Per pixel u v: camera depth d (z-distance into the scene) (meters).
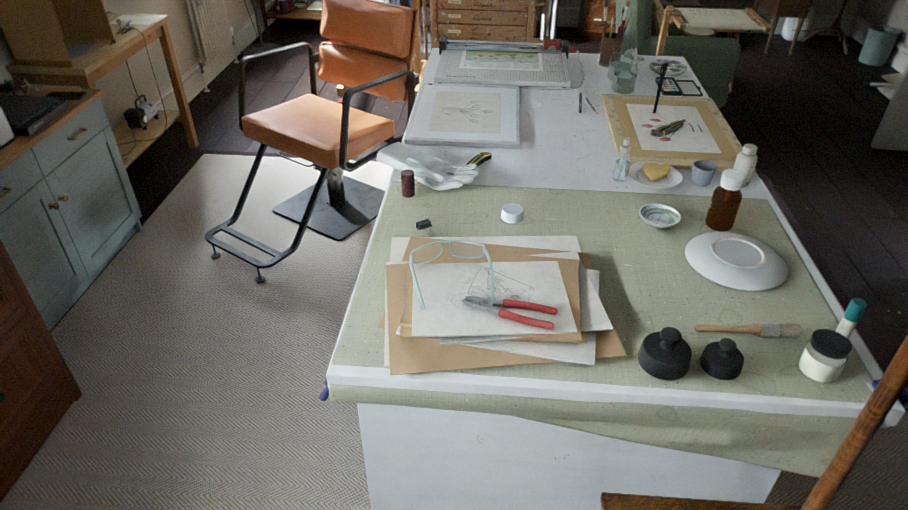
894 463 2.024
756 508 1.206
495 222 1.464
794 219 3.177
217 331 2.479
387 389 1.090
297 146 2.725
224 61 4.803
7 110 2.321
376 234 1.420
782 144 3.866
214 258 2.852
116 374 2.293
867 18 5.403
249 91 4.444
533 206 1.522
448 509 1.576
